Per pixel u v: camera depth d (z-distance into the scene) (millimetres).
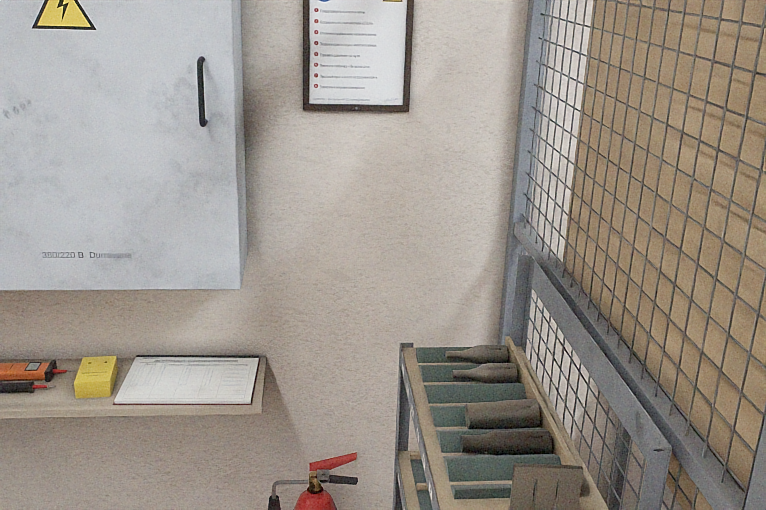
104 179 1615
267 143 1836
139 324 1963
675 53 1150
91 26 1513
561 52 1822
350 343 2030
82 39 1520
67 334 1956
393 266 1968
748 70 919
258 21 1742
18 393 1816
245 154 1841
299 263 1944
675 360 1150
